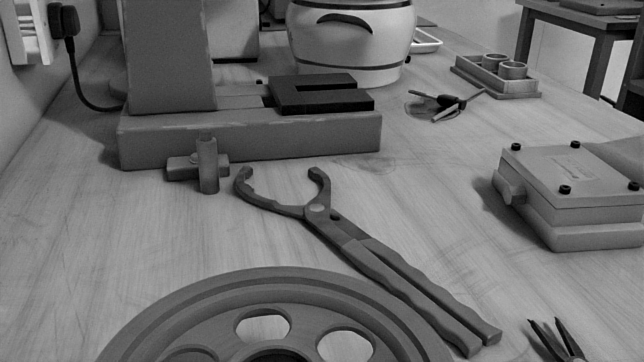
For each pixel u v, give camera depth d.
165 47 0.523
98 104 0.714
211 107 0.560
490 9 2.774
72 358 0.314
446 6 2.716
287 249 0.417
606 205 0.416
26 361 0.311
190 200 0.485
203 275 0.386
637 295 0.374
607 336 0.337
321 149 0.569
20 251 0.409
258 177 0.528
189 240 0.427
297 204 0.481
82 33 0.965
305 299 0.266
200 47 0.530
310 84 0.616
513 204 0.456
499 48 2.884
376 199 0.492
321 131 0.560
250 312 0.263
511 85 0.753
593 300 0.368
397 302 0.255
